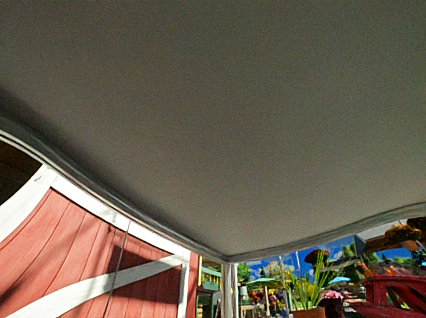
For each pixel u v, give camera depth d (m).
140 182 0.513
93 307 1.096
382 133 0.378
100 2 0.212
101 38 0.248
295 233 0.795
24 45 0.247
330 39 0.247
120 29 0.242
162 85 0.313
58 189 1.201
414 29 0.230
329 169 0.471
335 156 0.435
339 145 0.409
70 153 0.433
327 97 0.322
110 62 0.278
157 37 0.255
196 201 0.578
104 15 0.224
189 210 0.620
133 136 0.394
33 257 0.936
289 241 0.873
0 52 0.256
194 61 0.285
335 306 3.688
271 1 0.217
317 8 0.218
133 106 0.341
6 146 3.036
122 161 0.451
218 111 0.351
